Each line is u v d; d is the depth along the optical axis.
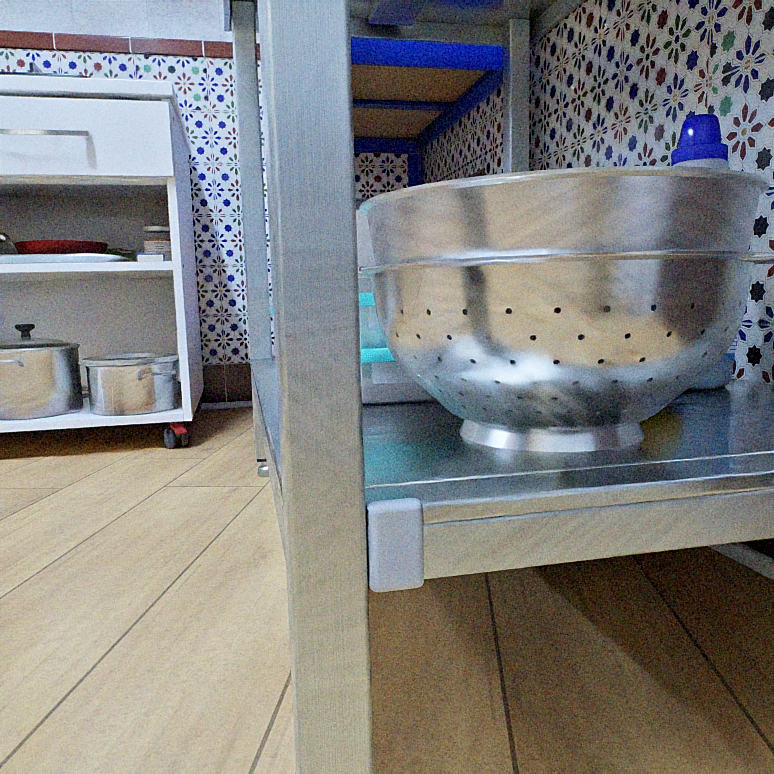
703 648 0.626
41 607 0.748
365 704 0.354
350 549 0.341
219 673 0.605
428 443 0.487
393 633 0.669
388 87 1.571
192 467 1.363
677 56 0.903
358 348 0.329
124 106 1.387
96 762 0.492
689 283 0.381
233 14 1.151
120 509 1.097
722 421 0.538
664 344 0.390
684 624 0.671
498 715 0.534
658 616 0.689
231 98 1.995
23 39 1.854
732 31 0.804
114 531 0.991
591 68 1.116
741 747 0.490
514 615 0.700
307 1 0.303
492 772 0.471
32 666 0.626
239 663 0.621
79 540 0.957
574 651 0.626
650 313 0.379
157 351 2.010
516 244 0.380
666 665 0.599
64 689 0.587
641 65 0.982
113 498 1.160
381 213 0.445
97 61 1.907
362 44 1.276
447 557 0.353
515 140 1.286
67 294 1.937
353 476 0.336
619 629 0.665
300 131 0.309
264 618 0.708
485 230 0.385
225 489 1.197
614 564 0.823
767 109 0.758
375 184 2.119
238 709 0.551
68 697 0.575
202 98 1.978
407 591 0.763
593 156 1.126
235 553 0.892
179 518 1.043
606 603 0.721
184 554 0.894
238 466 1.361
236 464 1.378
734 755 0.481
